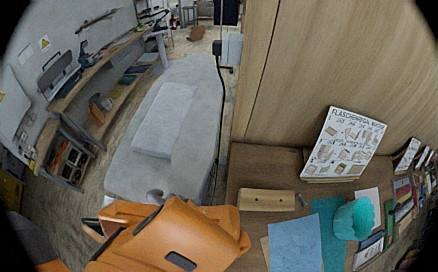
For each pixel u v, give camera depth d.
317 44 0.223
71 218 0.794
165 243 0.060
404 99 0.202
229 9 1.791
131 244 0.053
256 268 0.308
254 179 0.499
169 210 0.068
